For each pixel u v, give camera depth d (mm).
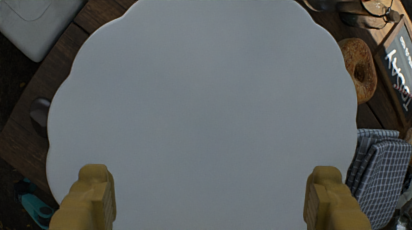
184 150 246
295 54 253
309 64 260
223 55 235
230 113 250
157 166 243
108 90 217
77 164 224
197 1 219
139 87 223
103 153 228
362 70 406
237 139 258
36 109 306
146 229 255
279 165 277
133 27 211
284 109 264
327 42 259
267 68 249
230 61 238
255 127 260
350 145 299
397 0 431
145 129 233
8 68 1054
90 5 310
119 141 229
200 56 230
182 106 237
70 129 216
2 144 315
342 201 134
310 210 152
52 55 311
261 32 239
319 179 155
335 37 409
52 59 312
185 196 258
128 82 220
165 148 241
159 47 220
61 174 222
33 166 334
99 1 312
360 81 414
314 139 282
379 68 437
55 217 112
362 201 414
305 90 265
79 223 111
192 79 233
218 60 235
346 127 291
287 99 262
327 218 132
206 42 229
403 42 446
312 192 152
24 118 318
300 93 264
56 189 223
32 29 466
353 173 417
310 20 249
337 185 152
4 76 1056
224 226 278
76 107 213
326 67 266
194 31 224
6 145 317
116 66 214
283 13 240
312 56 258
